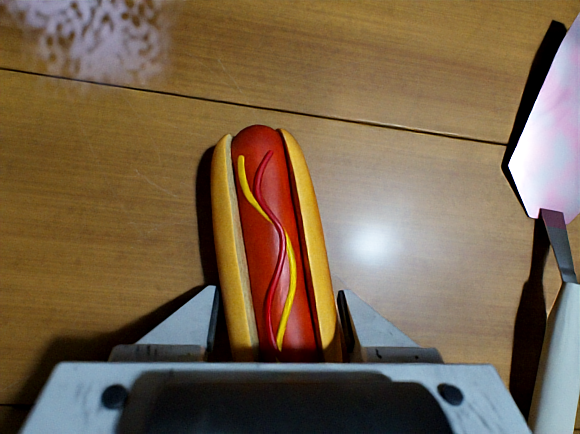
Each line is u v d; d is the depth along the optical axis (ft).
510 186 0.685
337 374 0.358
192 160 0.607
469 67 0.698
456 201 0.667
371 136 0.656
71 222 0.572
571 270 0.626
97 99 0.595
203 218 0.601
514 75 0.710
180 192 0.600
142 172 0.594
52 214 0.569
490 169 0.683
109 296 0.569
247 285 0.522
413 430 0.260
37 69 0.587
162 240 0.588
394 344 0.467
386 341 0.471
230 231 0.504
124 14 0.615
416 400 0.283
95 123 0.591
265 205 0.508
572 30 0.674
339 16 0.670
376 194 0.647
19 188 0.566
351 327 0.506
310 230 0.522
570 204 0.688
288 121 0.637
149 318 0.574
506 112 0.699
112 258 0.575
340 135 0.648
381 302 0.629
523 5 0.728
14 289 0.551
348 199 0.639
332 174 0.639
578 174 0.687
